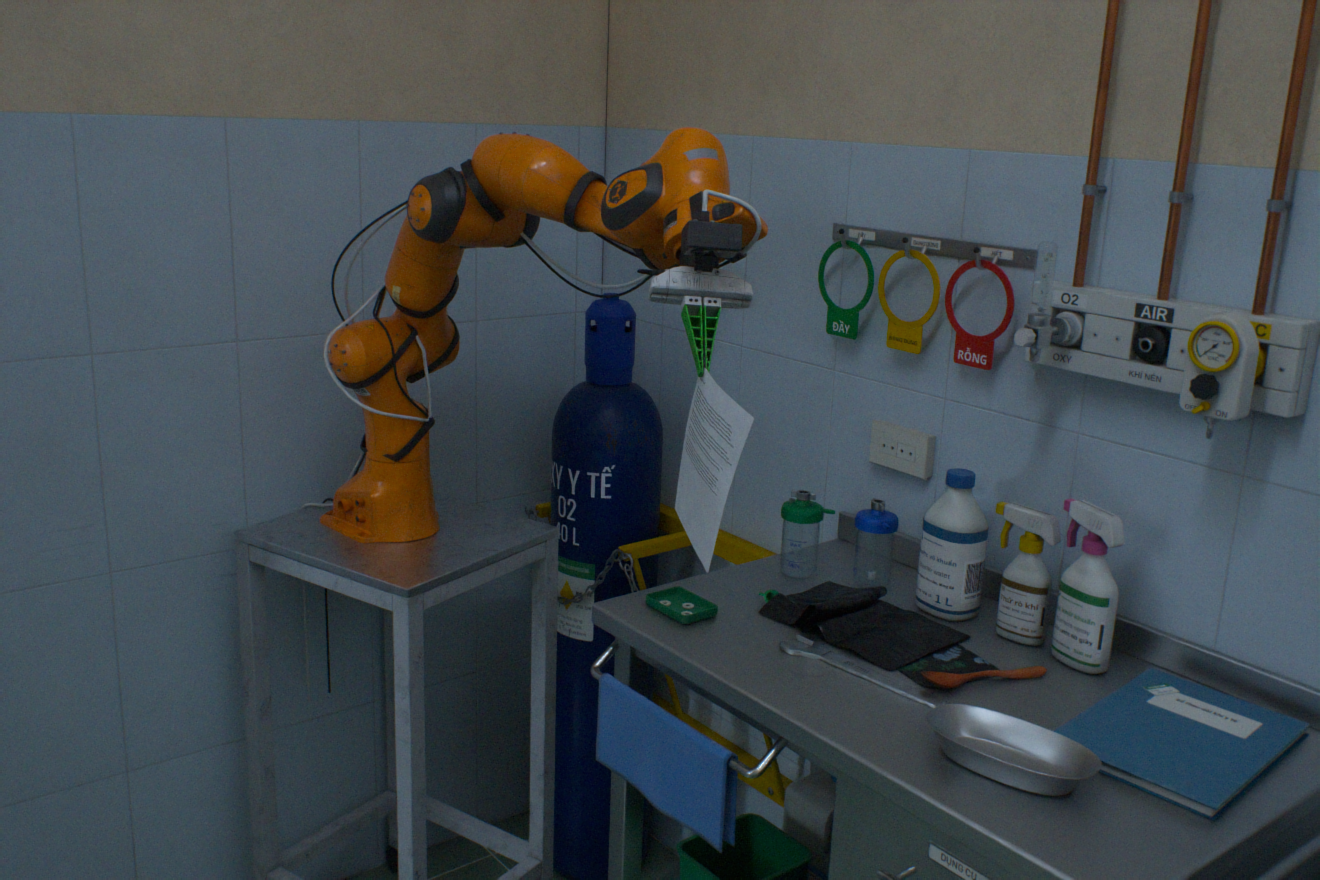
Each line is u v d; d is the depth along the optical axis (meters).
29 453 2.050
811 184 2.163
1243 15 1.536
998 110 1.839
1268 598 1.608
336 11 2.203
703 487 1.464
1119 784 1.420
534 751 2.337
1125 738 1.495
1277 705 1.604
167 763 2.329
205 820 2.405
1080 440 1.801
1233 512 1.631
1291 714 1.590
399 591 1.937
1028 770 1.374
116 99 2.011
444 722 2.712
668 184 1.555
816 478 2.251
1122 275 1.712
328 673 2.447
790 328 2.253
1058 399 1.821
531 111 2.498
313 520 2.220
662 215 1.566
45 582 2.114
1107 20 1.636
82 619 2.168
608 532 2.424
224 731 2.387
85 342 2.065
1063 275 1.787
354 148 2.281
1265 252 1.511
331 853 2.606
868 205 2.065
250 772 2.274
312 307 2.301
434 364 2.122
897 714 1.566
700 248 1.438
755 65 2.236
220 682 2.358
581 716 2.534
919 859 1.442
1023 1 1.780
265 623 2.206
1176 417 1.677
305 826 2.551
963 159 1.899
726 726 2.564
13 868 2.192
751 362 2.351
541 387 2.669
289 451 2.338
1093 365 1.711
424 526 2.152
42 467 2.068
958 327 1.901
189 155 2.101
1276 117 1.521
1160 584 1.729
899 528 2.106
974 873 1.374
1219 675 1.662
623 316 2.382
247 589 2.166
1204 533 1.667
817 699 1.598
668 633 1.781
